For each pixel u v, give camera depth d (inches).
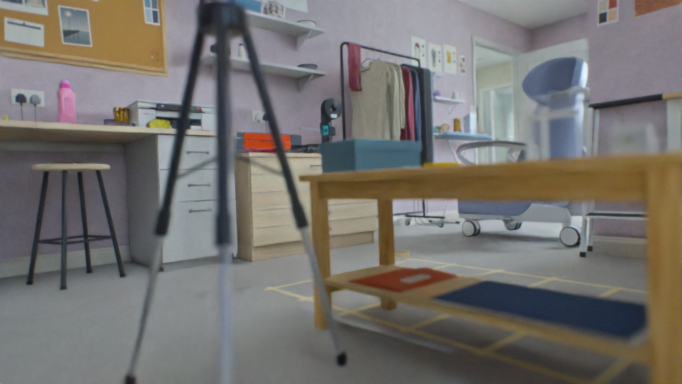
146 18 111.50
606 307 36.22
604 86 94.51
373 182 45.15
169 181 36.24
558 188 31.12
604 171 28.87
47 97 98.55
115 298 71.07
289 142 117.43
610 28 93.29
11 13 94.33
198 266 96.45
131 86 109.57
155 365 43.44
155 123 92.24
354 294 68.05
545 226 151.04
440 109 187.22
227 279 27.42
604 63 94.36
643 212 85.68
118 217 107.41
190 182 93.89
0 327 57.96
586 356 42.07
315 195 51.93
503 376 38.38
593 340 30.02
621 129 30.28
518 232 137.20
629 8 90.58
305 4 143.21
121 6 107.91
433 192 39.41
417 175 39.14
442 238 129.23
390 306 59.14
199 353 46.12
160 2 113.77
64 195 80.76
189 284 79.34
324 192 51.38
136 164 101.11
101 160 105.19
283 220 104.42
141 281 83.49
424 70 152.37
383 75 139.48
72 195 101.37
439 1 187.37
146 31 111.51
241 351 46.24
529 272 79.50
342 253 108.04
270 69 129.14
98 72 105.00
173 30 116.25
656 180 26.35
